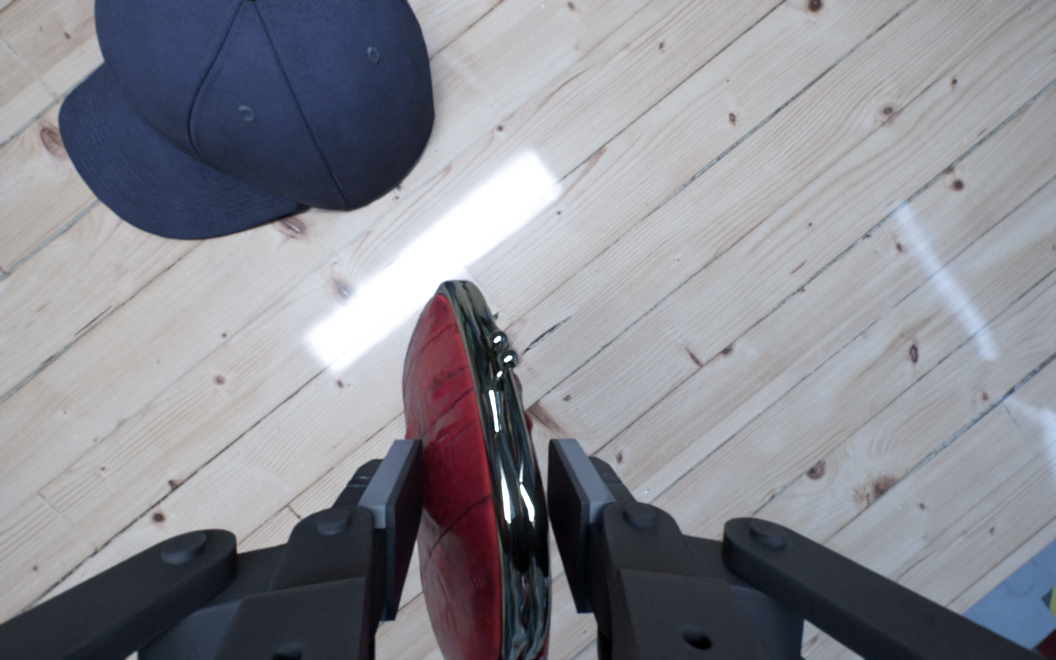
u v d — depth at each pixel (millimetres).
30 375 332
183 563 56
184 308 336
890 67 361
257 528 355
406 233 344
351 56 235
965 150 373
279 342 344
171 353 338
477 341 104
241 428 347
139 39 214
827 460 389
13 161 318
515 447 90
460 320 111
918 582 407
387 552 75
